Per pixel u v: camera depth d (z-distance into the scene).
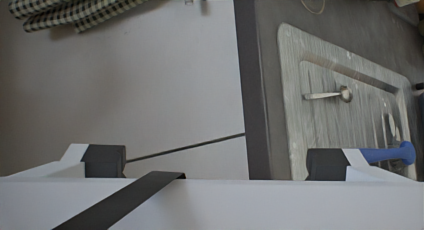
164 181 0.128
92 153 0.175
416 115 1.284
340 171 0.175
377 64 1.174
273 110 0.857
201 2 0.963
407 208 0.128
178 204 0.124
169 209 0.122
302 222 0.120
